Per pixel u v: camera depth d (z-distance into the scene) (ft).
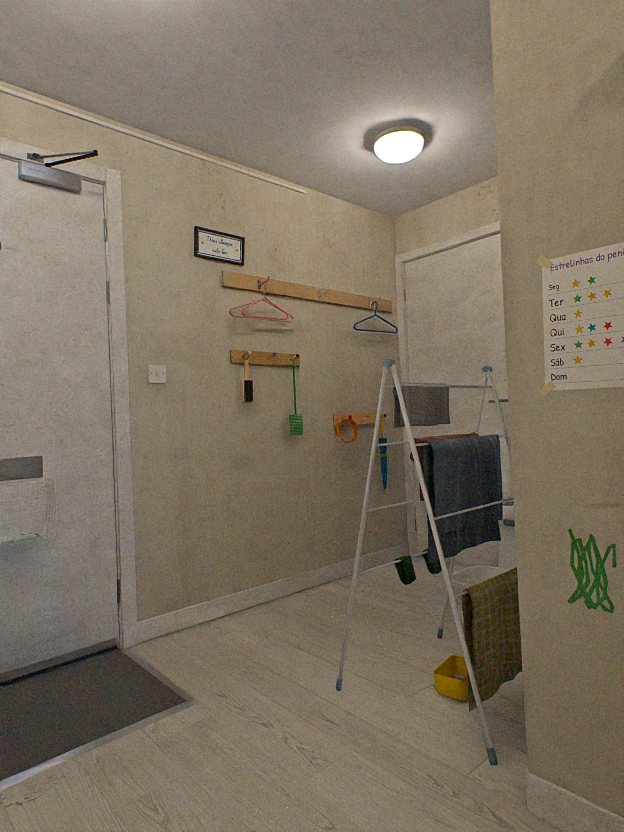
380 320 11.311
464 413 10.761
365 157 9.182
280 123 8.031
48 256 7.115
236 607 8.777
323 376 10.342
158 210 8.183
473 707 5.240
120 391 7.615
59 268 7.200
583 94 3.748
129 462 7.659
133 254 7.886
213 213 8.837
